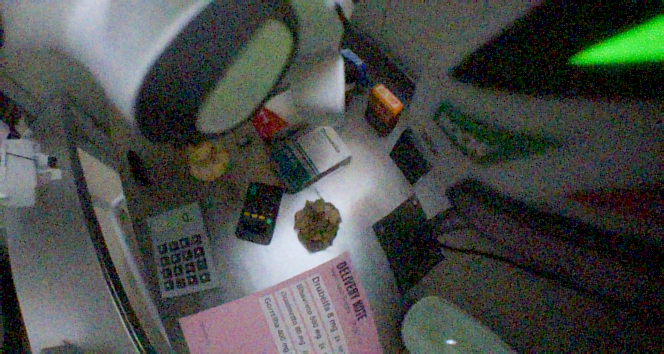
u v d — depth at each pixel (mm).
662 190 83
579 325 216
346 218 354
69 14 120
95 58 115
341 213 360
